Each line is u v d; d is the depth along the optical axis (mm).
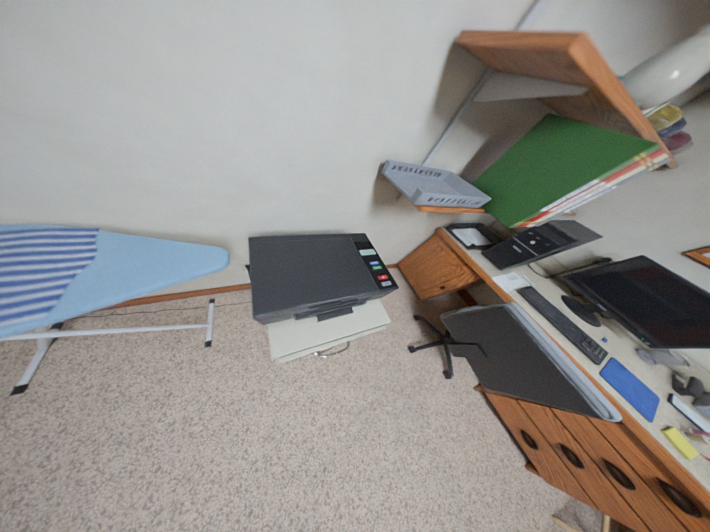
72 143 335
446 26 329
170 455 694
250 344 1013
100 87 285
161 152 386
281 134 418
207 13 252
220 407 817
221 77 310
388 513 743
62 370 764
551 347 562
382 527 716
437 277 1282
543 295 957
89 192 418
